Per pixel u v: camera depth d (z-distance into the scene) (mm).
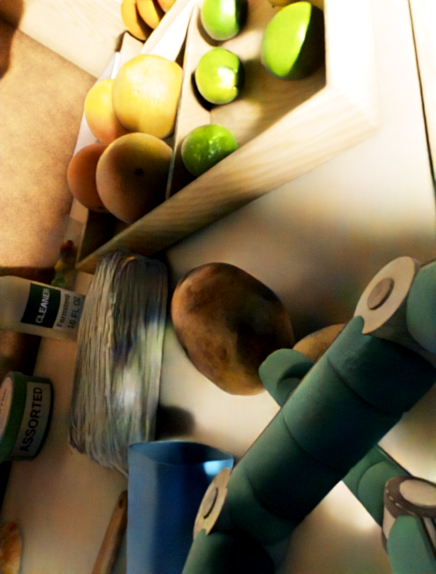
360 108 227
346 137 248
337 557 192
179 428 322
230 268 245
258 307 220
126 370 342
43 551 469
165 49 506
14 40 845
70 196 852
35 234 785
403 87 238
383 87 251
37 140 830
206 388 309
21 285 468
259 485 62
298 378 151
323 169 273
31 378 605
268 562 64
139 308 366
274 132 250
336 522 197
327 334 182
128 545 242
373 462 96
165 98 415
